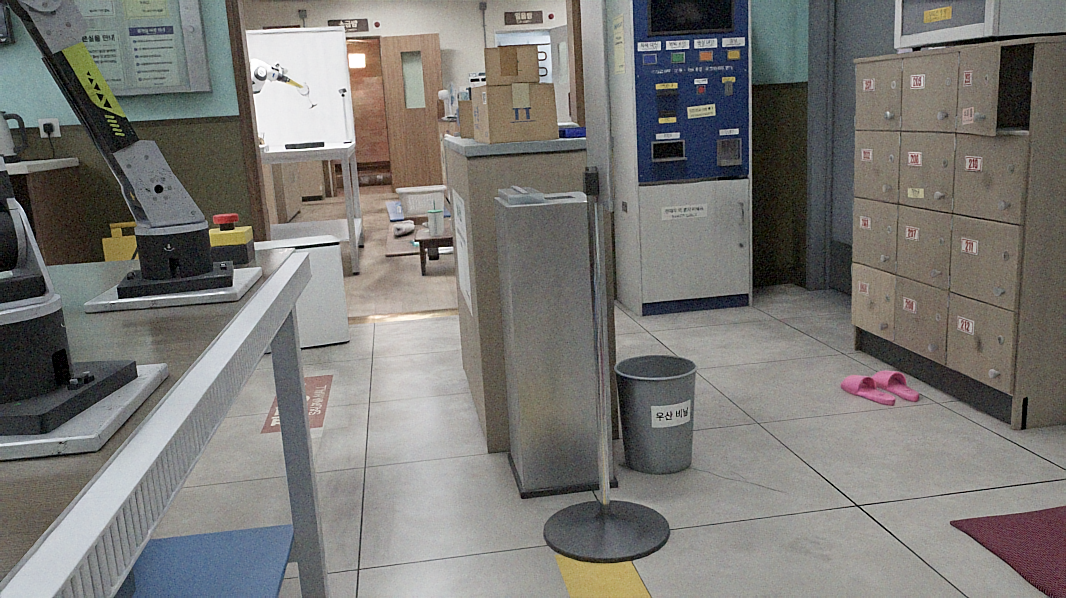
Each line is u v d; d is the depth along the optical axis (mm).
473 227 2482
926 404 2813
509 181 2471
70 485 579
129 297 1146
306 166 11058
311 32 6608
